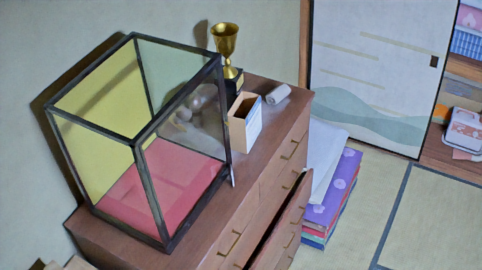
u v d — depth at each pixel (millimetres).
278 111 1678
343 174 2564
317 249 2564
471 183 2814
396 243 2544
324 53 2836
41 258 1306
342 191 2494
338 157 2580
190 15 1672
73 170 1221
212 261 1344
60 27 1129
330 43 2764
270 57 2502
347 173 2571
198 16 1724
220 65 1188
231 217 1345
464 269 2352
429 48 2422
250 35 2189
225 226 1323
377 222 2667
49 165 1244
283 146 1627
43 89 1142
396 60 2593
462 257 2414
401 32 2456
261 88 1783
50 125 1205
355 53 2715
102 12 1255
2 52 980
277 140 1569
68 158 1189
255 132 1557
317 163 2372
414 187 2839
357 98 2930
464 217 2622
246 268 1752
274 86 1787
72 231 1346
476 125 2866
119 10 1318
